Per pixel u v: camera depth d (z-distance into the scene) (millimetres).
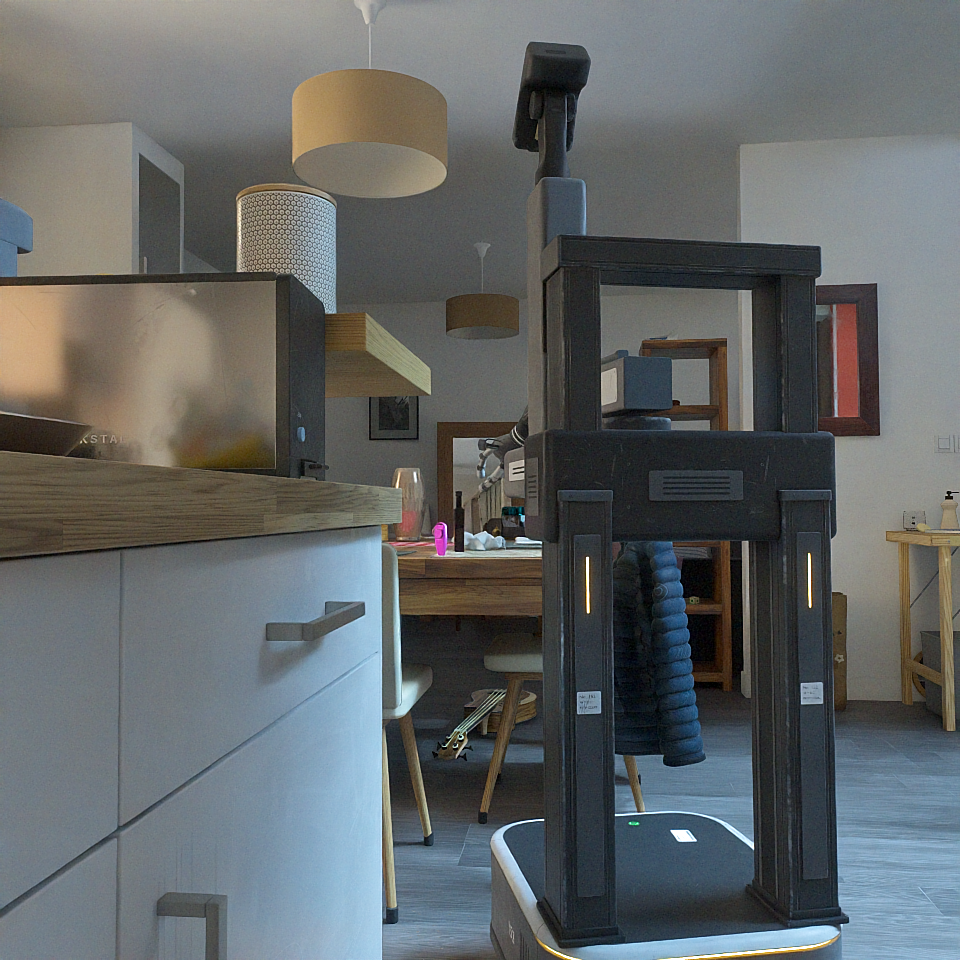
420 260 6233
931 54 3443
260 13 3123
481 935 1880
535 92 1538
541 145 1554
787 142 4249
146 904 495
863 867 2225
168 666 522
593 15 3145
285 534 727
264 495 615
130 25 3200
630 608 2493
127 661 476
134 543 440
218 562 593
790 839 1379
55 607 413
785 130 4119
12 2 3057
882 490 4151
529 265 1550
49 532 371
